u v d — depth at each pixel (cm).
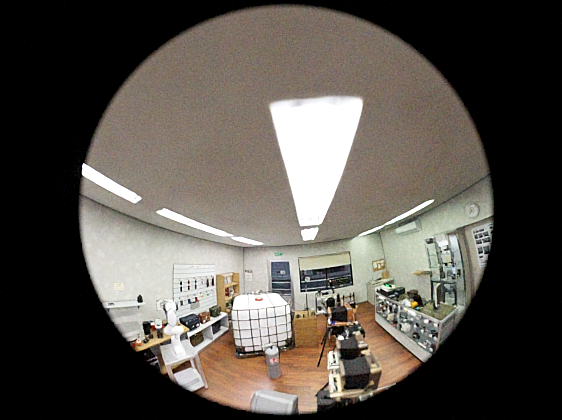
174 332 49.8
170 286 116.3
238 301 179.9
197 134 25.0
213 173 43.3
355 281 301.9
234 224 118.7
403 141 27.0
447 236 76.1
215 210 80.6
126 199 43.2
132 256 69.1
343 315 108.7
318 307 278.2
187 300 136.2
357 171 47.5
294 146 45.3
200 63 8.3
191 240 196.3
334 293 281.1
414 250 177.2
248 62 11.2
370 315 181.7
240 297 203.4
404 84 9.9
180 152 28.9
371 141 30.8
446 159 25.9
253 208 81.7
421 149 27.3
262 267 381.1
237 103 19.9
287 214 97.5
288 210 89.3
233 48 7.6
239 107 21.0
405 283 186.2
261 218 103.7
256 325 137.2
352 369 24.0
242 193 61.5
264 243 306.1
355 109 21.8
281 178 52.0
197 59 7.2
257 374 62.9
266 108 22.3
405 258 206.4
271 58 11.0
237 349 103.8
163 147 24.1
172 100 12.9
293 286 341.5
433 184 51.9
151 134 17.8
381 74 10.4
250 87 16.7
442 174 38.2
